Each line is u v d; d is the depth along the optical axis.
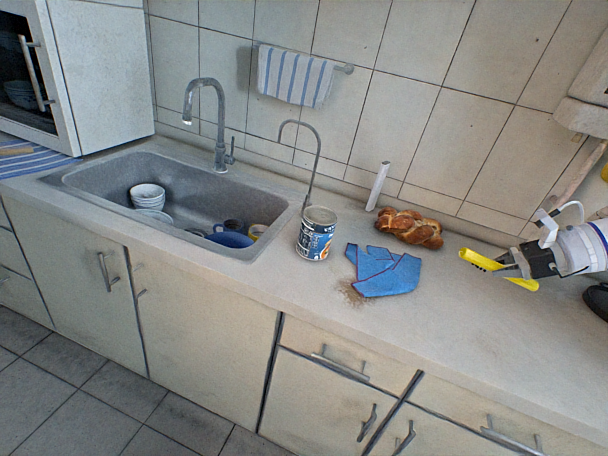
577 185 0.848
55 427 1.082
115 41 0.970
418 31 0.849
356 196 1.131
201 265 0.716
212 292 0.782
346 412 0.839
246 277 0.710
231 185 1.095
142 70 1.098
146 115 1.183
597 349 0.727
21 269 1.087
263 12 0.956
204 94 1.157
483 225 1.043
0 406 1.103
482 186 0.985
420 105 0.934
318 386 0.824
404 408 0.748
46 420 1.094
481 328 0.714
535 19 0.760
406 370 0.683
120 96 1.052
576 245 0.606
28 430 1.061
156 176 1.191
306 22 0.929
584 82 0.726
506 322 0.746
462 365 0.619
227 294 0.766
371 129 1.015
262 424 1.039
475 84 0.863
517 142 0.896
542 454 0.612
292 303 0.673
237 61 1.056
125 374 1.270
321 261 0.807
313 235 0.762
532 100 0.838
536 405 0.582
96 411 1.144
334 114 1.032
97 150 1.042
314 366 0.788
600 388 0.636
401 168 1.044
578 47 0.758
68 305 1.100
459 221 1.048
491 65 0.831
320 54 0.959
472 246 1.015
